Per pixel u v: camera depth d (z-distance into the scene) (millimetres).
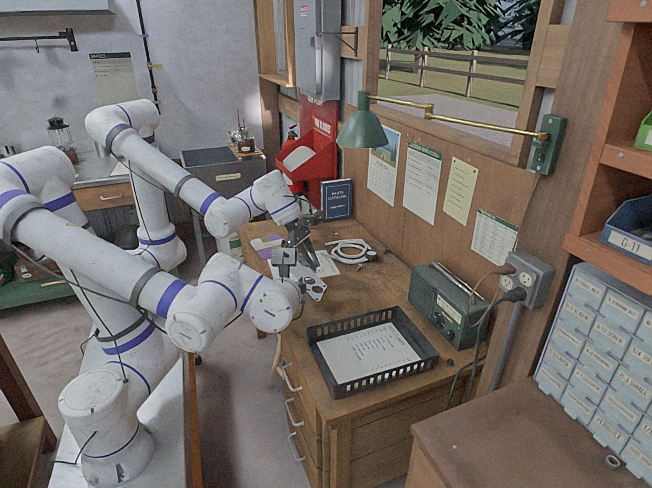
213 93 2983
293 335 1333
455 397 1405
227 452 1741
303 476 1647
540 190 870
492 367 1128
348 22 1912
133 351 1101
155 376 1134
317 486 1346
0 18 2314
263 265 1727
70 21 2456
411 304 1484
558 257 857
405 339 1310
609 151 626
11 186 833
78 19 2467
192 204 1280
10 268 2603
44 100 2588
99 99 2711
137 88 2772
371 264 1736
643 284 613
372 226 1972
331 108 2172
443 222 1428
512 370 1054
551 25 912
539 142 795
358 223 2100
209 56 2859
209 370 2167
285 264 1043
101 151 2637
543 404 881
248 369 2175
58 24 2439
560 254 851
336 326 1312
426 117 970
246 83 3043
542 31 937
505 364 1075
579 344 807
